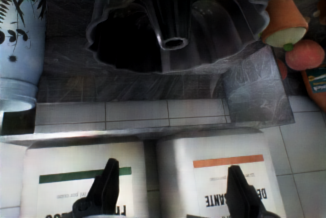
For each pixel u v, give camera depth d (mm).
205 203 462
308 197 741
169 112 749
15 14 310
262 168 512
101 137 477
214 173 487
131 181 449
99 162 450
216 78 811
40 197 410
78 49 544
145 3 366
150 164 680
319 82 789
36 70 320
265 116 609
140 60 462
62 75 702
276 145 783
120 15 418
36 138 407
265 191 495
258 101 635
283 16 395
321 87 783
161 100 758
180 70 465
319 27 547
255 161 514
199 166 485
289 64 611
